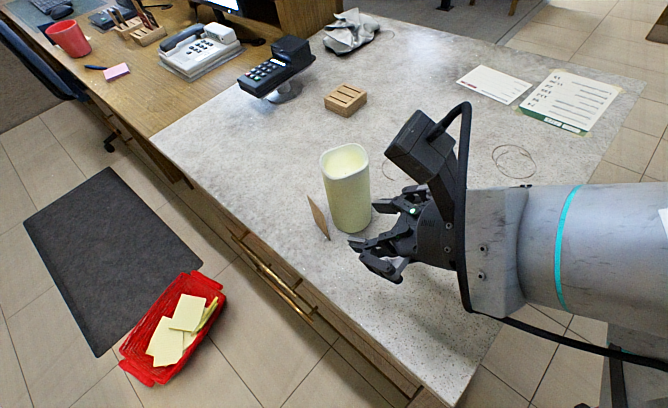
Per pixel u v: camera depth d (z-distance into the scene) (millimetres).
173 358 1159
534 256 216
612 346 255
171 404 1123
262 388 1117
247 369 1161
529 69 779
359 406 1048
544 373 1039
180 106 879
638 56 1969
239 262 1439
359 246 395
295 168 675
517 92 730
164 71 1016
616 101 673
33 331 1362
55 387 1209
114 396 1163
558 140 628
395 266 335
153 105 900
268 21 1147
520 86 742
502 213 216
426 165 233
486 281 229
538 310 1158
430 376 412
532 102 704
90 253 1573
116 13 1304
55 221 1739
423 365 421
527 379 1035
